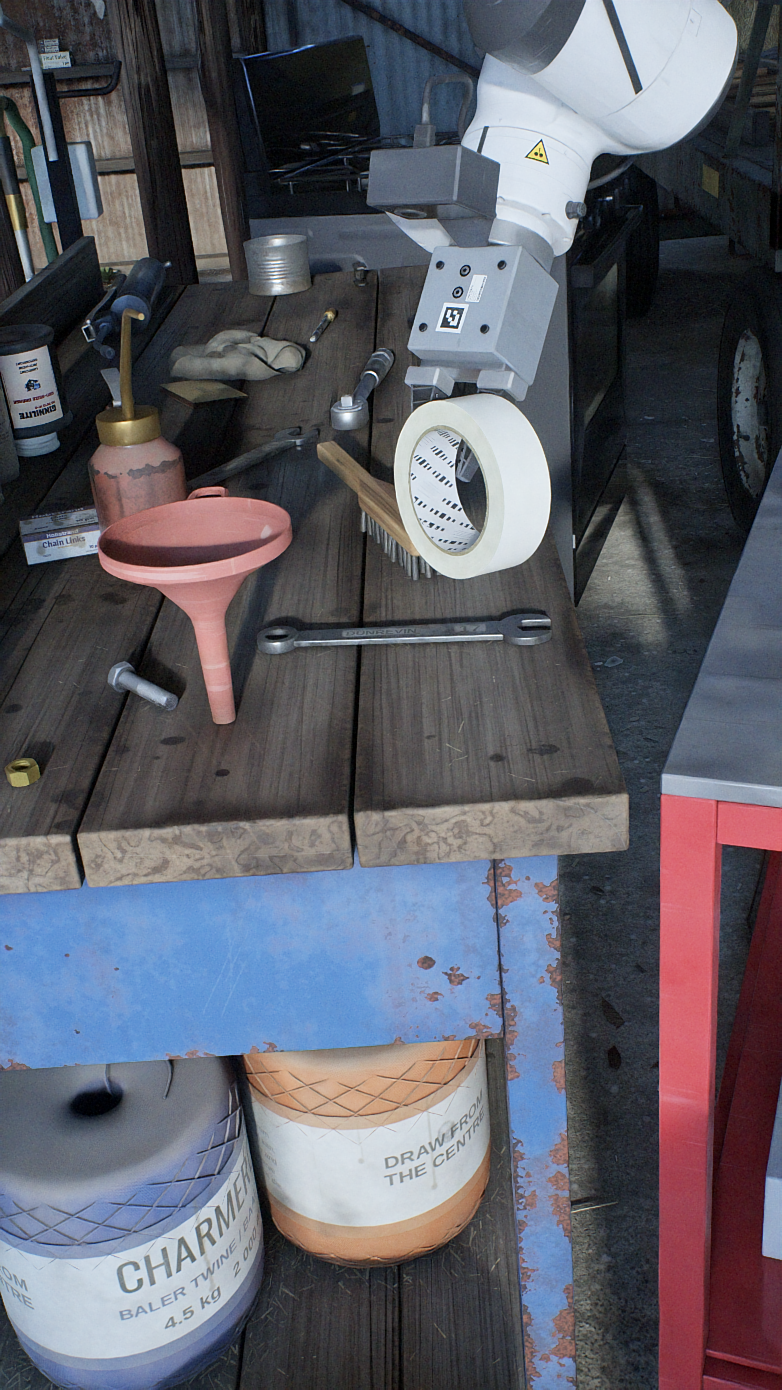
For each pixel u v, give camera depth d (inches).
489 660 37.52
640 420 169.27
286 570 44.66
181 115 282.02
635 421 169.08
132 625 41.70
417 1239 50.69
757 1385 45.69
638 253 201.83
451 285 34.74
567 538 116.36
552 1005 35.61
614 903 82.86
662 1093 40.97
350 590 42.74
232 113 215.54
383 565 44.29
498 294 33.89
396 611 40.96
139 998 35.48
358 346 71.56
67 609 43.23
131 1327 45.42
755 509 122.42
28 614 43.13
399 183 32.17
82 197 107.30
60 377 57.68
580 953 78.93
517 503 31.71
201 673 38.34
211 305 84.21
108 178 287.60
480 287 34.22
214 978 35.19
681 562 128.60
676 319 214.28
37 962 34.94
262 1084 48.55
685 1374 46.29
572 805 31.03
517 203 33.98
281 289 85.09
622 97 31.95
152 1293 45.07
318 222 110.04
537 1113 37.32
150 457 44.48
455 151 31.22
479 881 33.82
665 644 113.53
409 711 35.28
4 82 273.38
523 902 34.11
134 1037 36.08
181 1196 44.38
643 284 204.93
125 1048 36.25
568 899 83.59
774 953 64.26
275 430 59.08
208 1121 45.30
